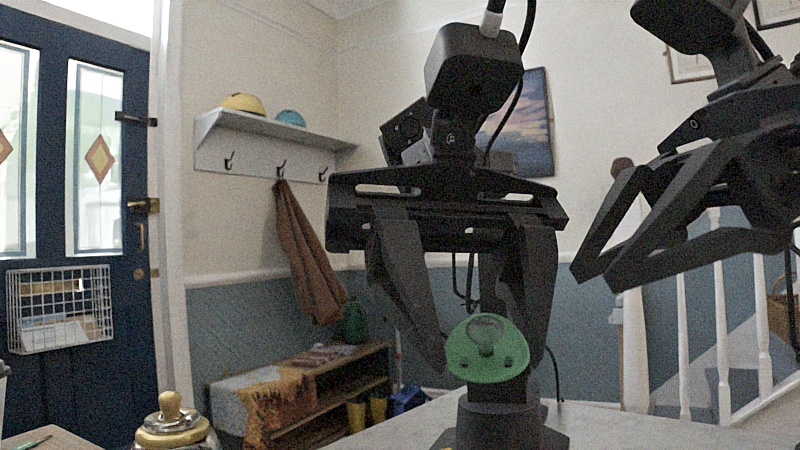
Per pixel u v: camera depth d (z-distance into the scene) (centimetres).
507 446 61.1
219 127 232.8
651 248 18.9
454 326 281.2
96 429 171.4
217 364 221.2
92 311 175.5
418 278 22.5
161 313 203.5
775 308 168.2
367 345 283.5
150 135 205.5
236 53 247.8
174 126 209.0
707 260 18.1
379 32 313.4
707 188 17.7
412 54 299.9
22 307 141.8
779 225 17.4
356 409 242.9
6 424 145.2
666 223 18.5
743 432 63.3
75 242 173.3
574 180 247.6
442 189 28.4
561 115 251.6
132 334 189.7
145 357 193.8
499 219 27.8
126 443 181.5
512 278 28.7
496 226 31.2
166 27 208.5
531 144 258.0
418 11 298.3
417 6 298.8
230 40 244.2
